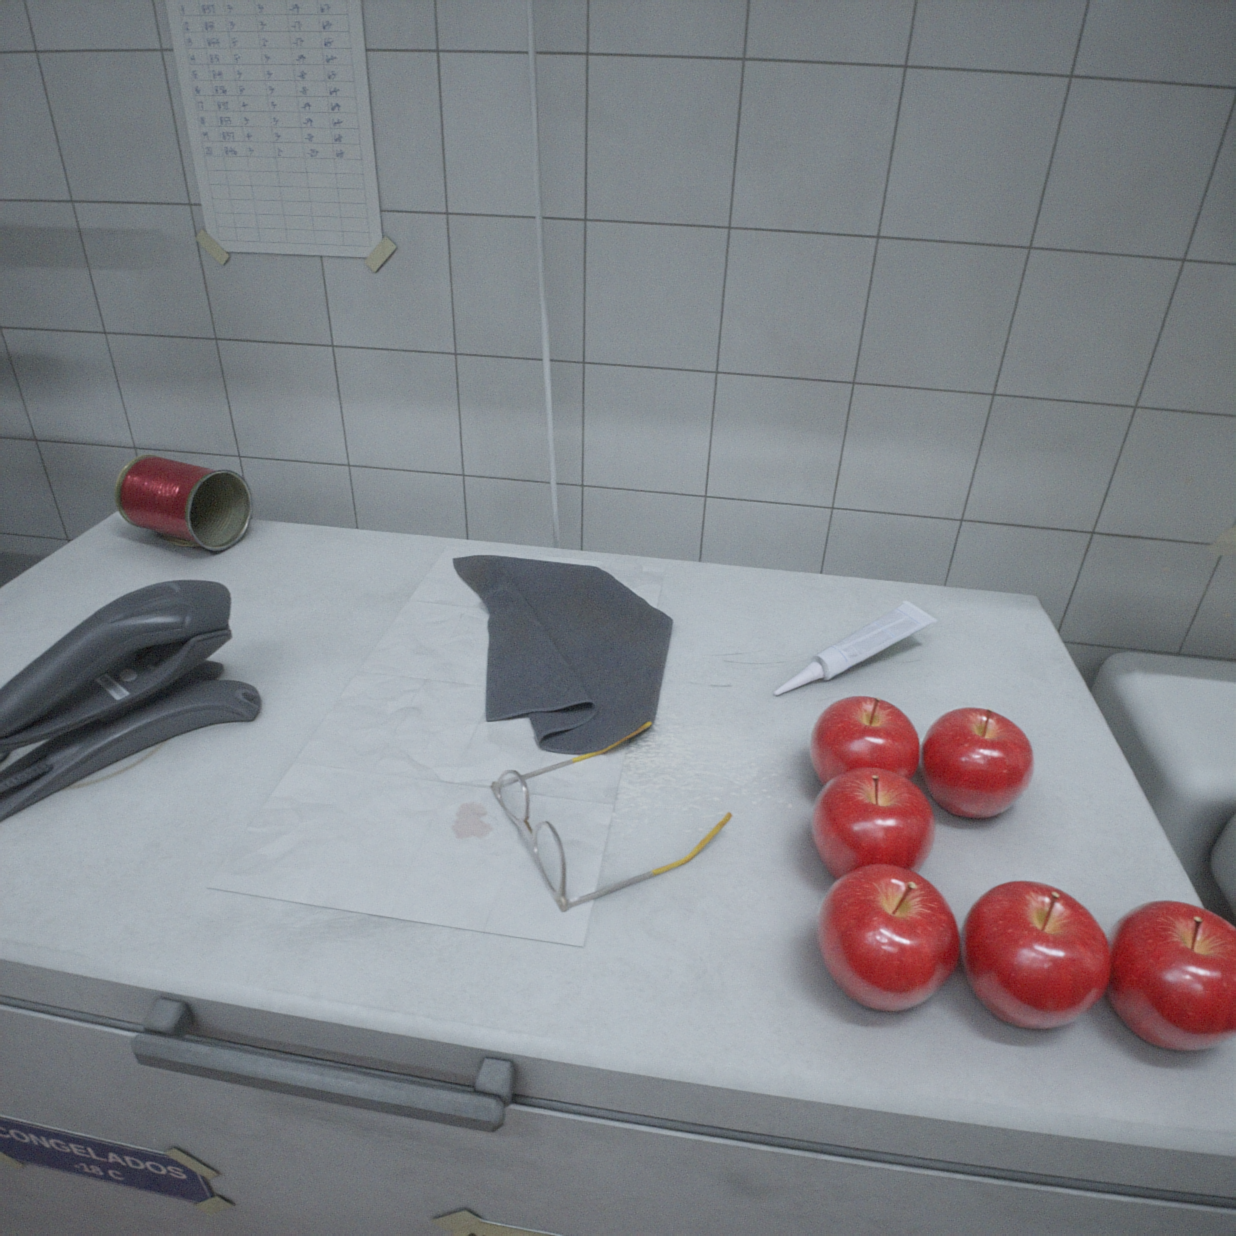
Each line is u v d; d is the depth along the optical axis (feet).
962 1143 1.483
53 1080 1.898
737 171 2.741
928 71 2.521
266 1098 1.773
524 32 2.625
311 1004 1.587
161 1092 1.838
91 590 2.839
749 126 2.669
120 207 3.088
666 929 1.753
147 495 2.984
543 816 2.015
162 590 2.138
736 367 3.067
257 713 2.294
